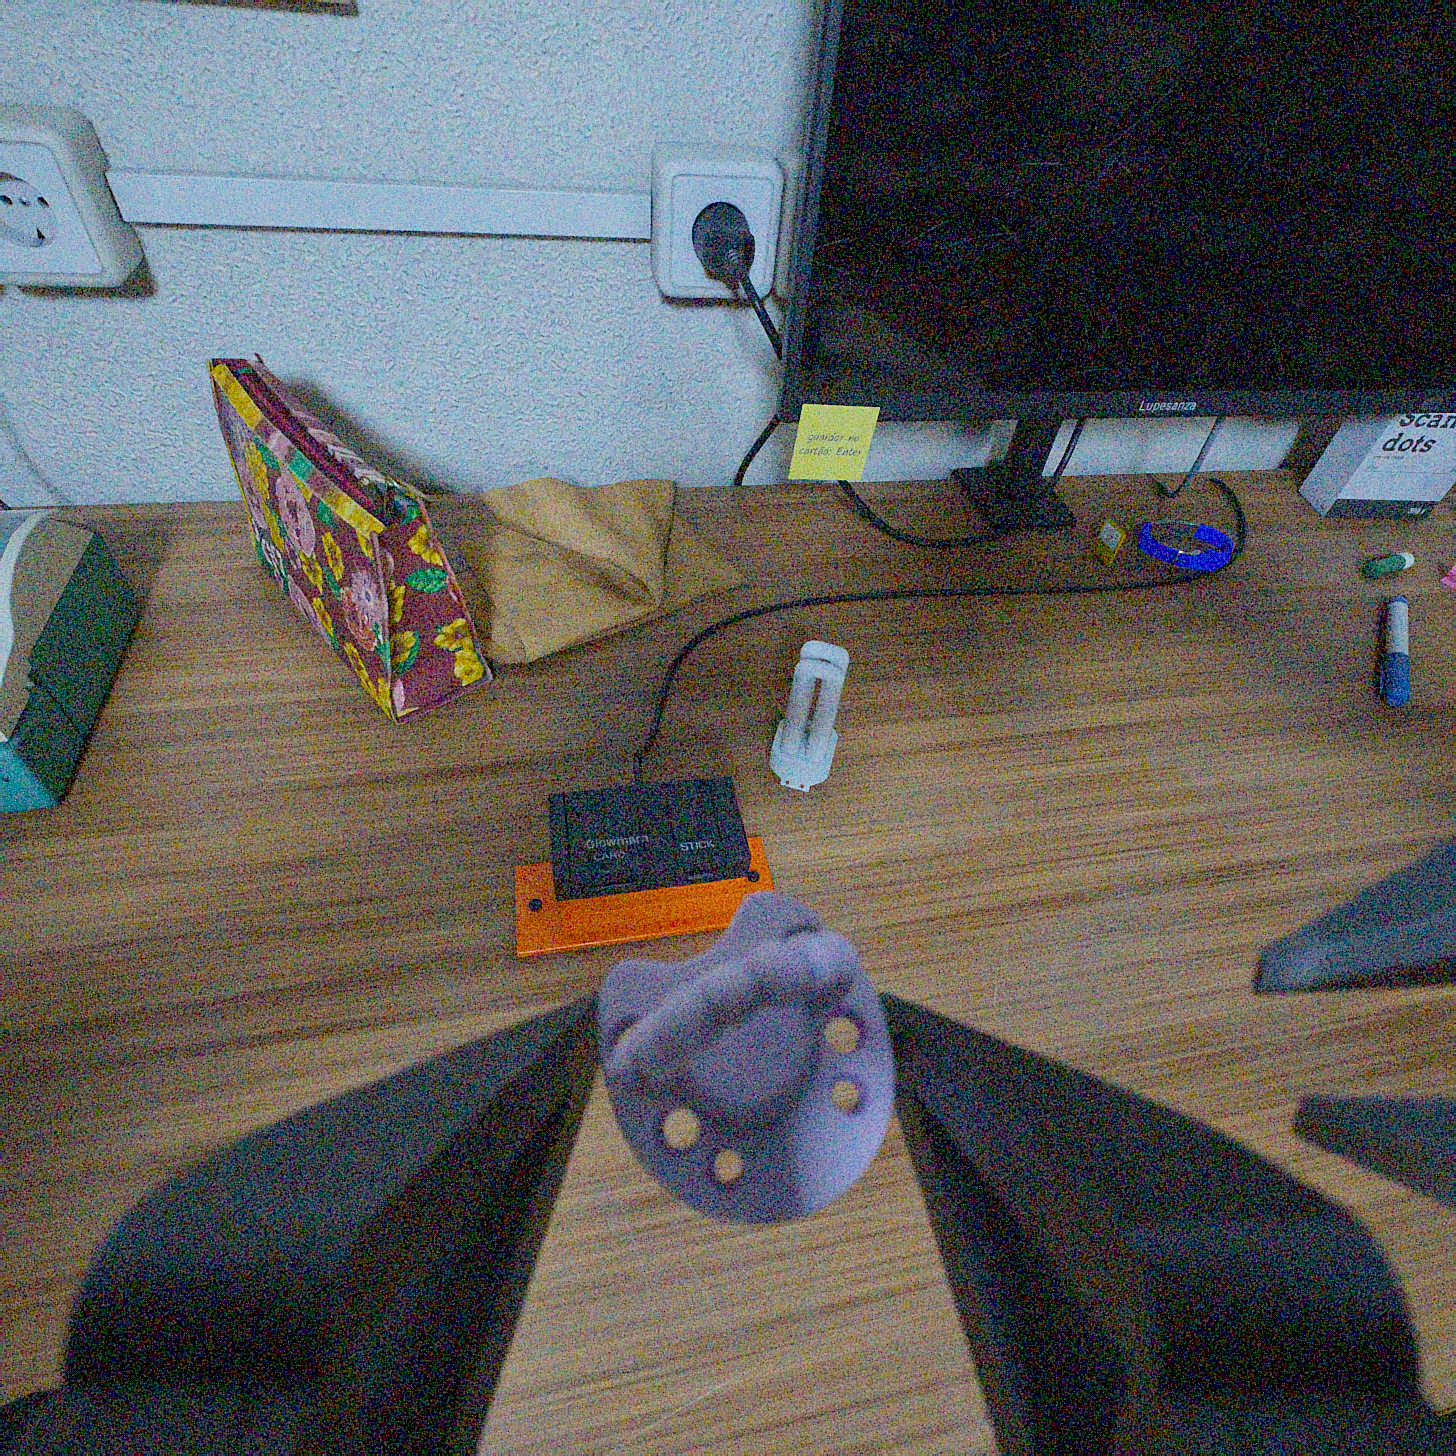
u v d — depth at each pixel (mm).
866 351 484
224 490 665
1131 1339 63
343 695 516
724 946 128
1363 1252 62
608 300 617
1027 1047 402
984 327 488
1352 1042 420
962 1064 101
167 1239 63
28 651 426
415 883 433
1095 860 483
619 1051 99
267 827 447
